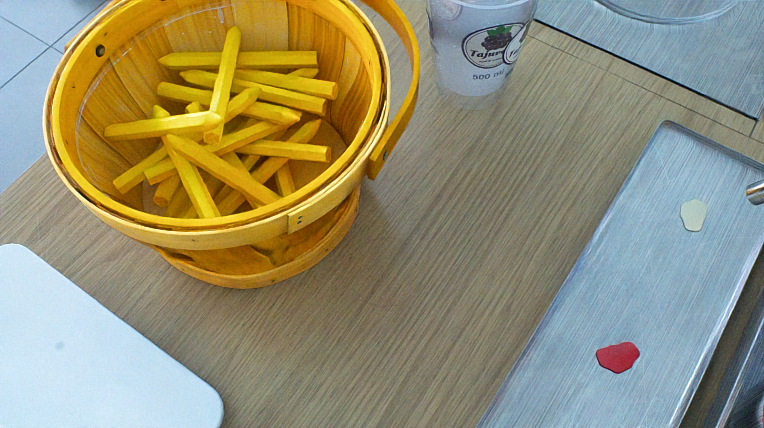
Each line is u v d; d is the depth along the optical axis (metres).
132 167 0.477
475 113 0.570
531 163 0.543
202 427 0.428
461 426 0.442
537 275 0.494
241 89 0.509
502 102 0.575
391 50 0.607
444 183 0.536
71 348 0.456
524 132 0.559
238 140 0.483
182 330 0.480
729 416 0.433
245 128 0.487
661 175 0.533
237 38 0.510
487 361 0.463
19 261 0.490
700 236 0.505
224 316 0.484
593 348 0.464
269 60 0.513
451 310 0.482
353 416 0.447
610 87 0.580
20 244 0.518
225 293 0.493
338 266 0.502
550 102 0.574
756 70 0.584
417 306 0.485
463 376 0.458
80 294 0.476
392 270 0.499
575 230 0.512
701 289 0.483
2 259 0.491
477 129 0.561
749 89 0.573
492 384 0.455
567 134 0.556
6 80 1.810
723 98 0.569
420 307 0.484
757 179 0.529
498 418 0.442
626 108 0.569
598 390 0.449
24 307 0.472
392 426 0.443
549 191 0.530
